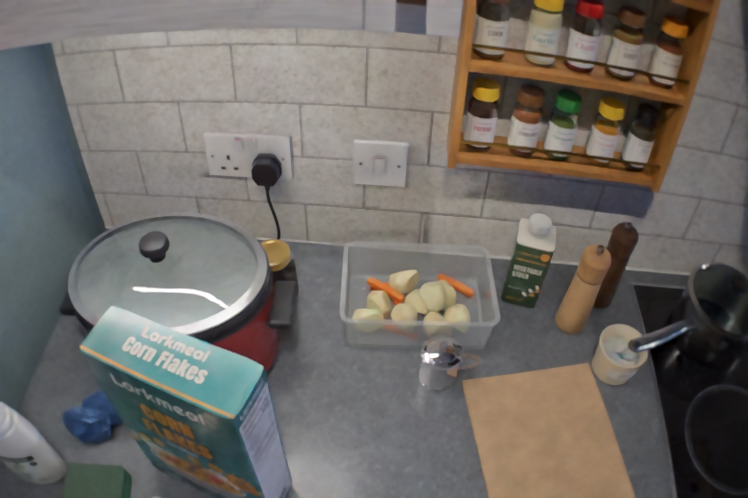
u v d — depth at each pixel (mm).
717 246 954
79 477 672
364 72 797
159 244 699
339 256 1028
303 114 858
